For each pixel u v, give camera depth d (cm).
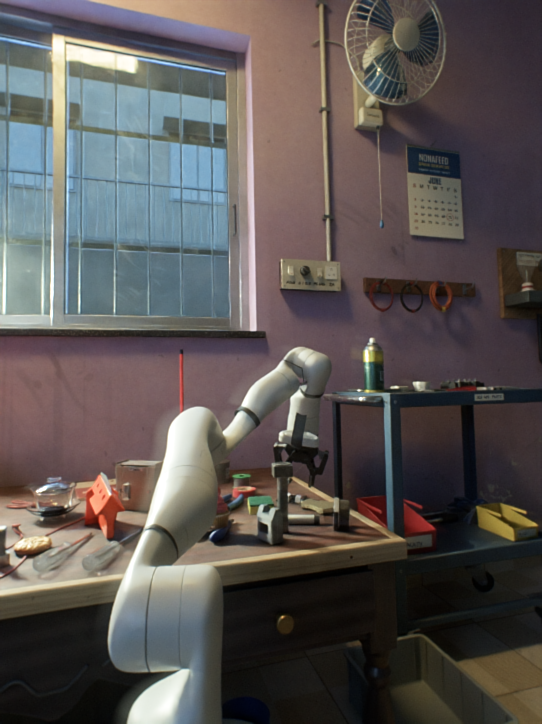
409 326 188.8
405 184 192.8
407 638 124.1
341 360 179.1
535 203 212.3
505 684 123.1
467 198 201.4
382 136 191.1
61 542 90.3
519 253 204.8
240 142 183.8
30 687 70.2
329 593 83.5
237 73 185.3
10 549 87.1
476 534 153.2
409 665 123.5
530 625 151.6
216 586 44.9
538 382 206.0
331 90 185.7
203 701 41.4
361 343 182.1
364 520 100.2
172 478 63.3
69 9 164.5
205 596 43.3
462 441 184.0
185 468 65.5
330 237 178.9
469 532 155.4
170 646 41.5
